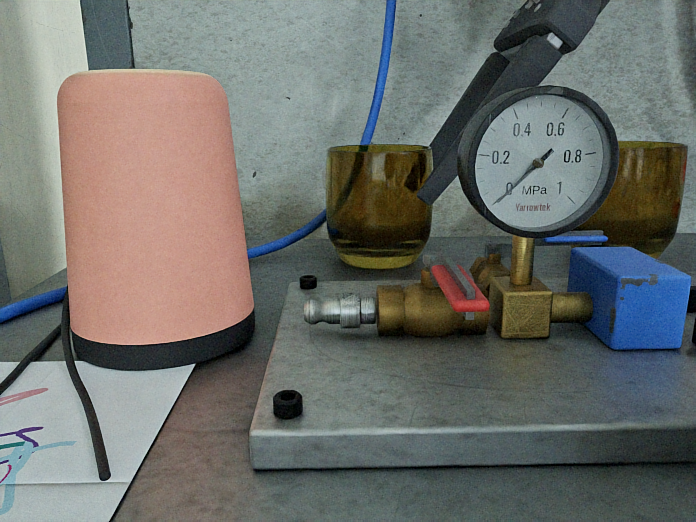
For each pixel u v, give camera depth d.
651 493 0.171
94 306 0.248
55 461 0.189
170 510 0.166
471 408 0.191
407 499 0.170
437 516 0.162
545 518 0.161
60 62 0.545
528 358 0.228
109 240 0.239
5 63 0.455
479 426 0.181
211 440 0.201
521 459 0.183
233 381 0.244
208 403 0.226
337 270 0.406
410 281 0.329
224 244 0.261
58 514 0.164
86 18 0.485
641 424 0.181
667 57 0.500
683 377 0.210
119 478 0.179
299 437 0.180
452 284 0.189
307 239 0.502
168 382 0.242
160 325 0.247
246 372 0.252
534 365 0.222
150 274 0.242
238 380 0.245
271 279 0.388
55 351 0.277
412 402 0.195
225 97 0.264
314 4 0.487
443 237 0.502
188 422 0.213
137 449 0.194
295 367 0.223
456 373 0.216
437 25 0.492
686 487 0.173
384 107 0.510
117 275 0.242
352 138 0.517
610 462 0.183
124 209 0.236
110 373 0.251
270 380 0.213
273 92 0.506
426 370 0.219
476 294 0.179
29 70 0.490
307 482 0.178
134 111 0.230
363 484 0.177
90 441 0.200
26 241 0.481
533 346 0.239
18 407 0.223
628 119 0.514
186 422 0.213
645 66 0.502
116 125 0.230
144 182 0.235
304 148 0.519
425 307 0.242
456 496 0.171
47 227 0.516
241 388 0.238
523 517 0.161
